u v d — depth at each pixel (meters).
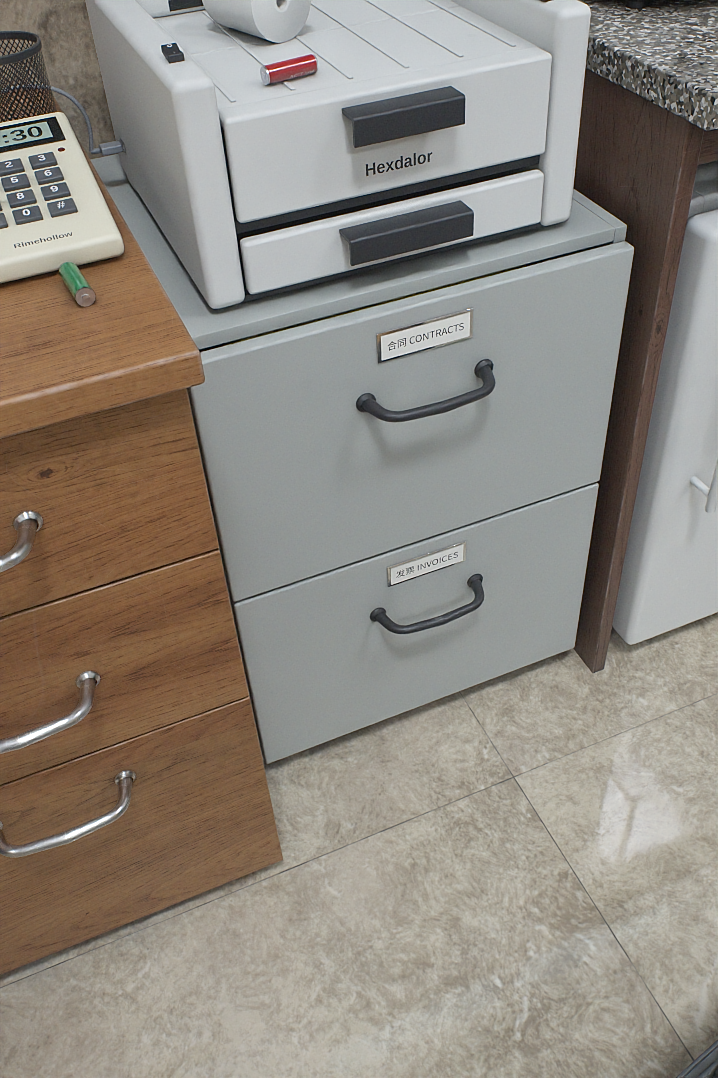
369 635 1.168
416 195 0.992
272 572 1.038
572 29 0.832
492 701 1.361
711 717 1.322
